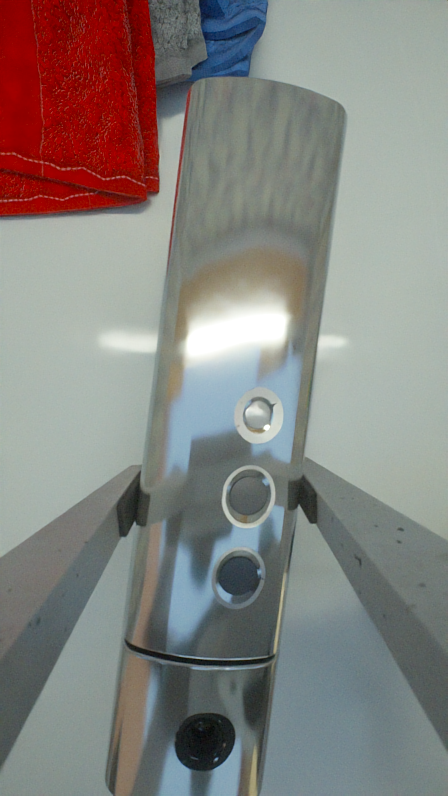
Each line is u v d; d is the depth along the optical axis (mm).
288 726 189
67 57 148
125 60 143
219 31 164
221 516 83
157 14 148
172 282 85
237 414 83
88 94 152
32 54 148
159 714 84
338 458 188
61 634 52
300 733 190
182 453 84
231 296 83
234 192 82
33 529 181
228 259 83
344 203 186
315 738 190
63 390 180
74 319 180
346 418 188
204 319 83
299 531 188
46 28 144
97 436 181
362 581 57
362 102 186
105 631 183
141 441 183
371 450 189
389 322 188
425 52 187
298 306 85
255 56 182
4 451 179
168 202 181
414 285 189
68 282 179
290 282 84
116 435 182
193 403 83
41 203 171
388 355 189
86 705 184
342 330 187
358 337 188
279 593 88
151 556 85
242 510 84
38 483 180
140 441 183
